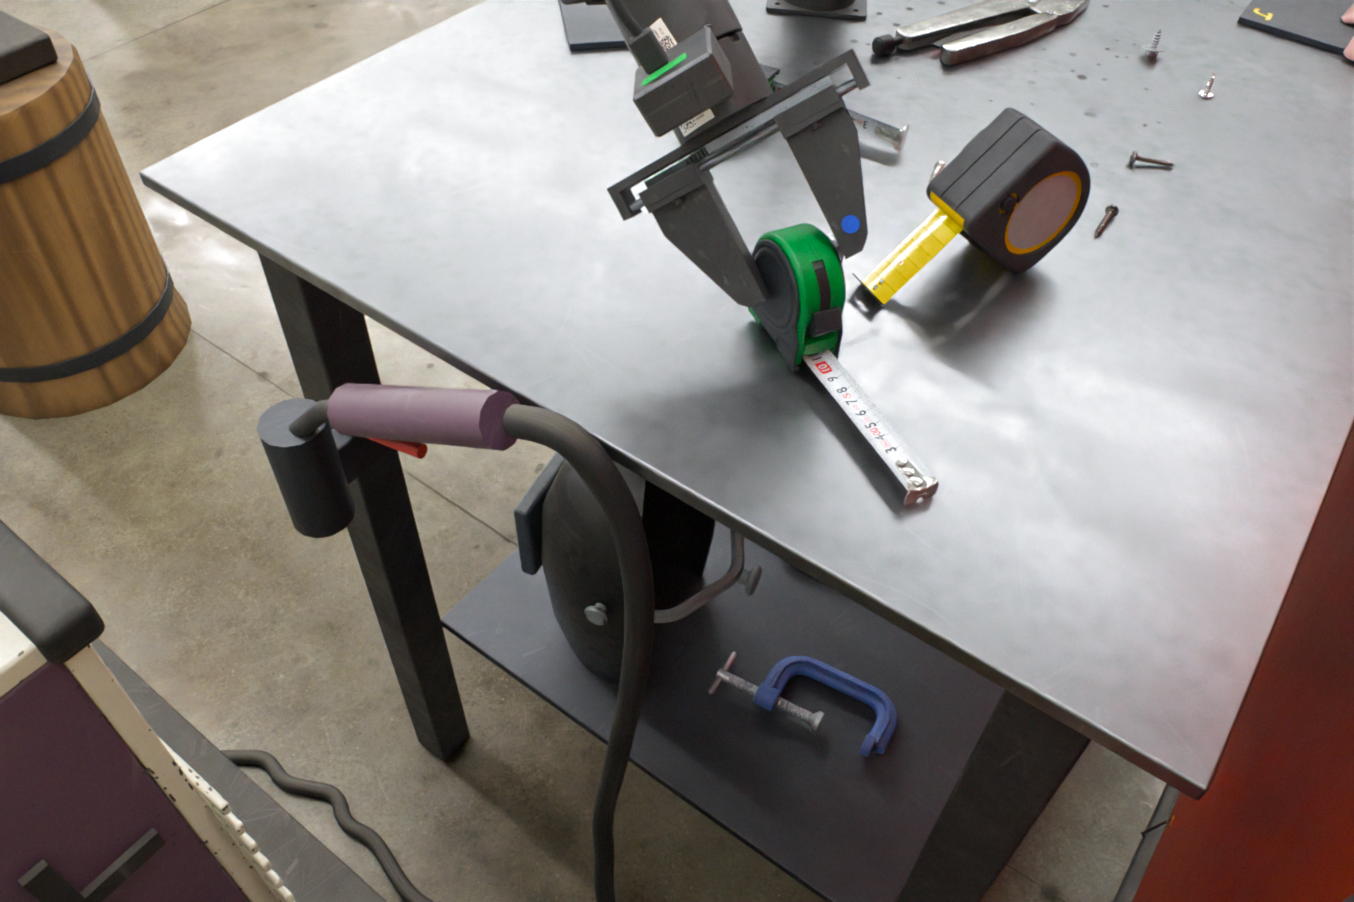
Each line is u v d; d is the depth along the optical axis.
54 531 1.596
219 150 0.748
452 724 1.325
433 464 1.711
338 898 0.683
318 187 0.718
